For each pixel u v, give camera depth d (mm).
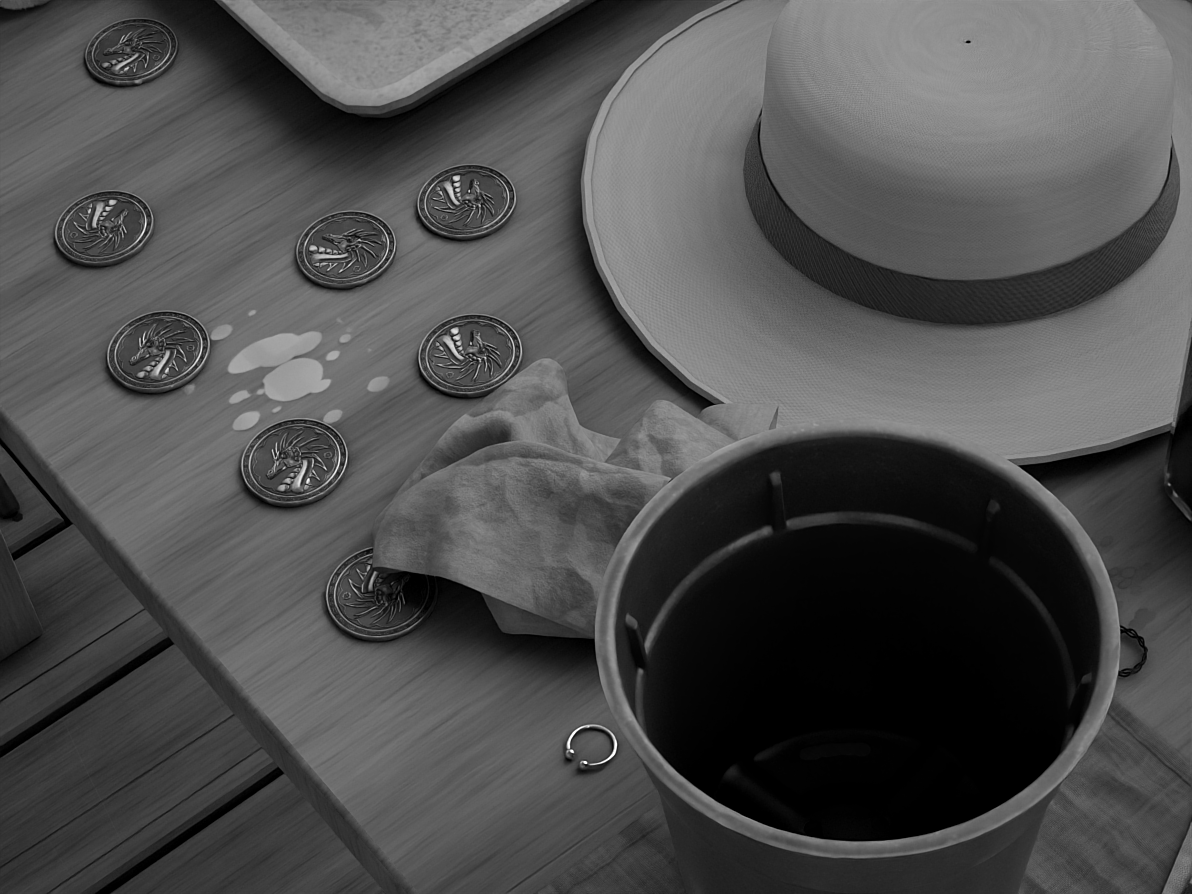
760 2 1199
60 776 1812
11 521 1958
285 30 1212
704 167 1124
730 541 863
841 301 1067
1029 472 1026
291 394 1077
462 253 1121
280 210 1145
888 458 847
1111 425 1022
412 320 1099
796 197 1062
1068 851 918
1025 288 1042
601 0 1217
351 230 1131
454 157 1158
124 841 1776
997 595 858
